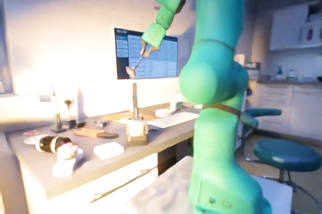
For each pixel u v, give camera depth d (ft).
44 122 3.572
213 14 1.301
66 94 3.800
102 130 3.196
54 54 3.544
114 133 2.870
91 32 4.009
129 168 2.347
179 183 1.970
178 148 6.349
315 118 8.391
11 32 3.042
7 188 3.281
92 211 2.033
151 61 4.085
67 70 3.753
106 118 4.014
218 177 1.501
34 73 3.349
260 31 10.991
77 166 1.958
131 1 4.643
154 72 4.186
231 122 1.493
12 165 3.290
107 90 4.479
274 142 4.100
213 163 1.513
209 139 1.489
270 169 6.556
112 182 2.180
